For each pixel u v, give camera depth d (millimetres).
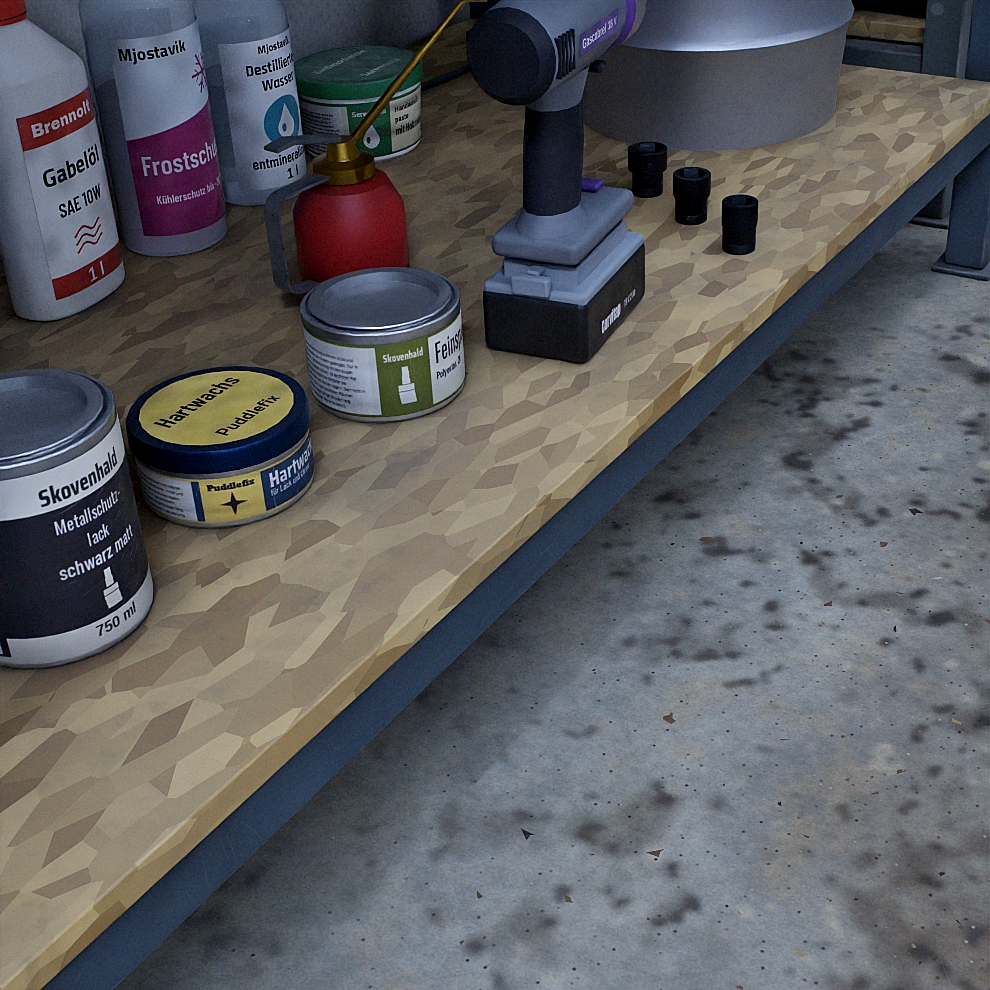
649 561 1165
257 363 1040
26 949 613
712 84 1308
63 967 626
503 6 893
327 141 1060
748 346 1092
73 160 1082
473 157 1360
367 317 956
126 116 1143
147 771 698
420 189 1300
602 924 865
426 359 944
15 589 737
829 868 892
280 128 1260
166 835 663
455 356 966
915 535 1175
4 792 691
